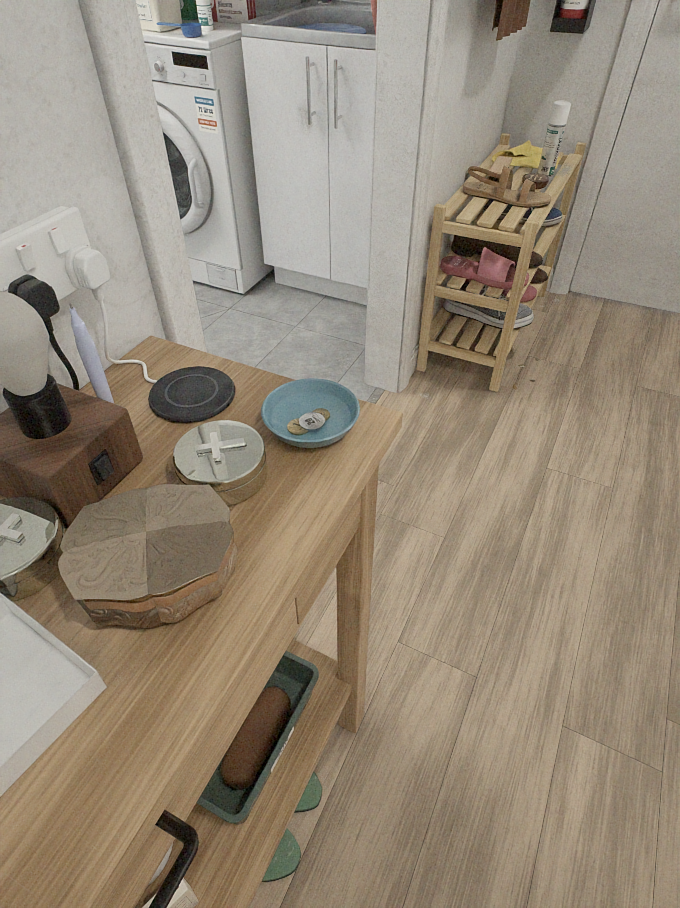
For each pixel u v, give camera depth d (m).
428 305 1.853
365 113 1.819
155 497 0.484
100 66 0.579
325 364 2.064
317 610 1.369
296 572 0.497
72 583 0.428
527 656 1.286
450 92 1.518
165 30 1.905
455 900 0.988
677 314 2.273
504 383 1.978
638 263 2.210
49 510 0.501
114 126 0.615
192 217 2.195
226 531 0.460
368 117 1.822
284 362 2.075
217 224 2.222
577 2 1.756
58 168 0.577
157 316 0.768
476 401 1.911
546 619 1.349
